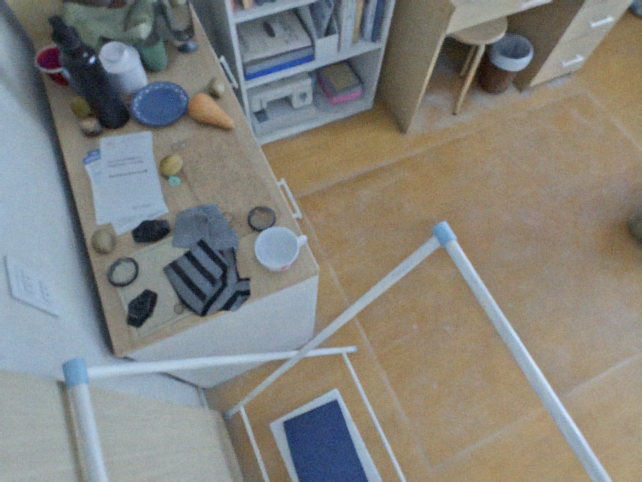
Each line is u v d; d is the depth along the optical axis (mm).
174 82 1091
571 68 2244
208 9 1680
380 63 1918
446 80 2293
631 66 2397
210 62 1125
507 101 2248
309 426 1306
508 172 2055
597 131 2187
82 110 994
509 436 1556
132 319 782
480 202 1976
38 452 426
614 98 2289
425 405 1588
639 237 1898
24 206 732
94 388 605
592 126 2200
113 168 971
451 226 1915
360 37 1833
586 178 2059
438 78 2297
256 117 2022
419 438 1539
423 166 2048
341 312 1724
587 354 1697
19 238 669
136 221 918
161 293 851
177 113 1039
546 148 2127
